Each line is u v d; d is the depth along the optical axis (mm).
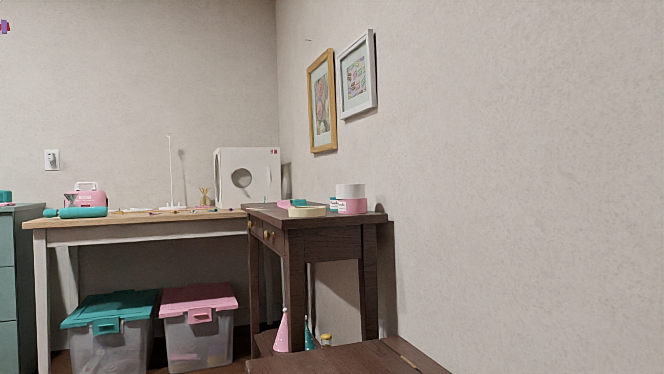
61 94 2309
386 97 1253
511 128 778
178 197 2511
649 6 542
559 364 692
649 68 544
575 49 646
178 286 2516
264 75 2672
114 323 1870
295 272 1169
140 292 2315
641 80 554
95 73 2362
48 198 2293
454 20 930
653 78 540
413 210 1124
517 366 782
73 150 2330
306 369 981
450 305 978
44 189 2287
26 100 2256
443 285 1002
